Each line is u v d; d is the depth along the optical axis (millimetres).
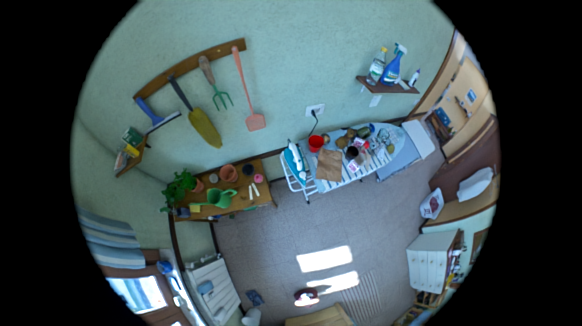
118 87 151
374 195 1539
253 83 474
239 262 1227
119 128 276
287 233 1398
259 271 1183
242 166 980
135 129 355
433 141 1929
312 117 790
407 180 1587
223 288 817
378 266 1084
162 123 401
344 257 1219
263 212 1514
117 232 150
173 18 119
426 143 887
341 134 922
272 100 587
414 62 449
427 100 964
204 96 437
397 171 1196
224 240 1347
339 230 1381
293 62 436
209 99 459
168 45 192
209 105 484
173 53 228
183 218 790
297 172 751
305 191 1616
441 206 1068
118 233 154
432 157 1741
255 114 580
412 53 383
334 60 457
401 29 251
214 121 572
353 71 527
